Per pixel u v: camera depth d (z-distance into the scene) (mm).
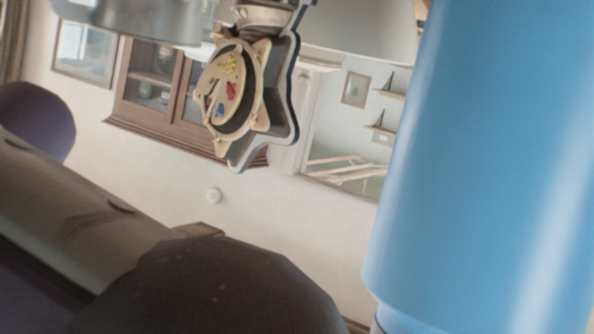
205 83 596
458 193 470
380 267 516
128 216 55
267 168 5076
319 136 9174
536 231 461
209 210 5331
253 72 564
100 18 815
